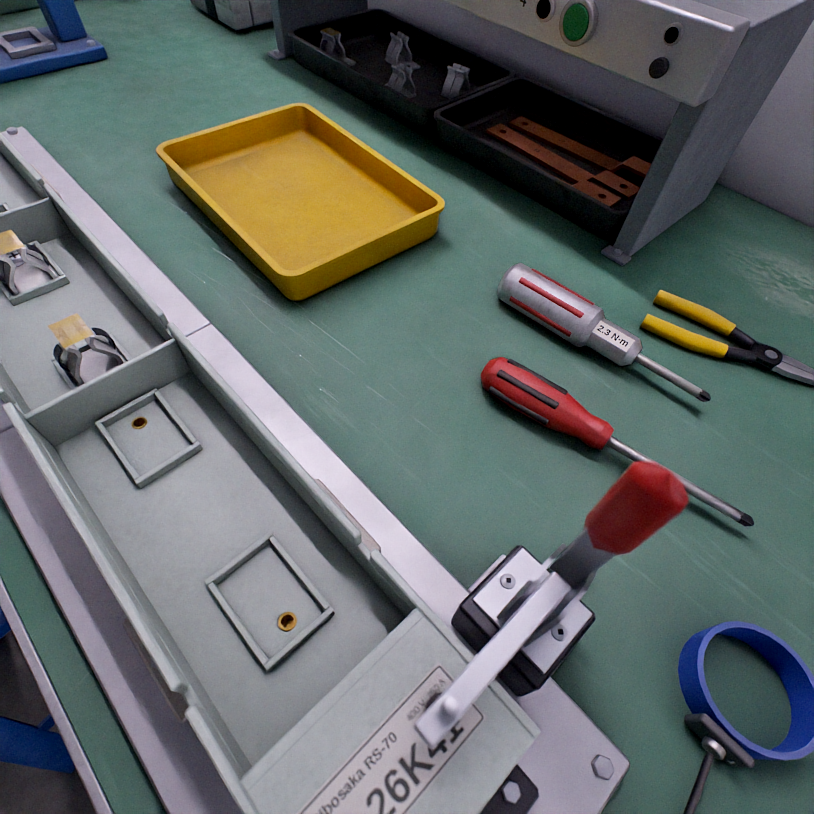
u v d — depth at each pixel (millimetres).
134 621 200
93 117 580
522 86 627
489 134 598
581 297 398
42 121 569
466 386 381
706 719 246
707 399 366
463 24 701
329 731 183
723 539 321
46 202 365
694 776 249
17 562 290
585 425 341
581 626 234
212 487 273
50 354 319
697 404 383
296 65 689
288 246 459
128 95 615
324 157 550
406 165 556
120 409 291
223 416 299
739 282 470
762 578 308
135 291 310
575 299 395
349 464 338
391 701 189
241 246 442
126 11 763
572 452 353
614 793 243
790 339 429
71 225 365
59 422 274
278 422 338
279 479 278
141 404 298
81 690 256
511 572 247
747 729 261
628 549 167
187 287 427
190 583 243
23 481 304
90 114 584
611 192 540
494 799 210
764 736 260
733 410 382
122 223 472
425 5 729
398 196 504
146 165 530
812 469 355
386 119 614
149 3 786
